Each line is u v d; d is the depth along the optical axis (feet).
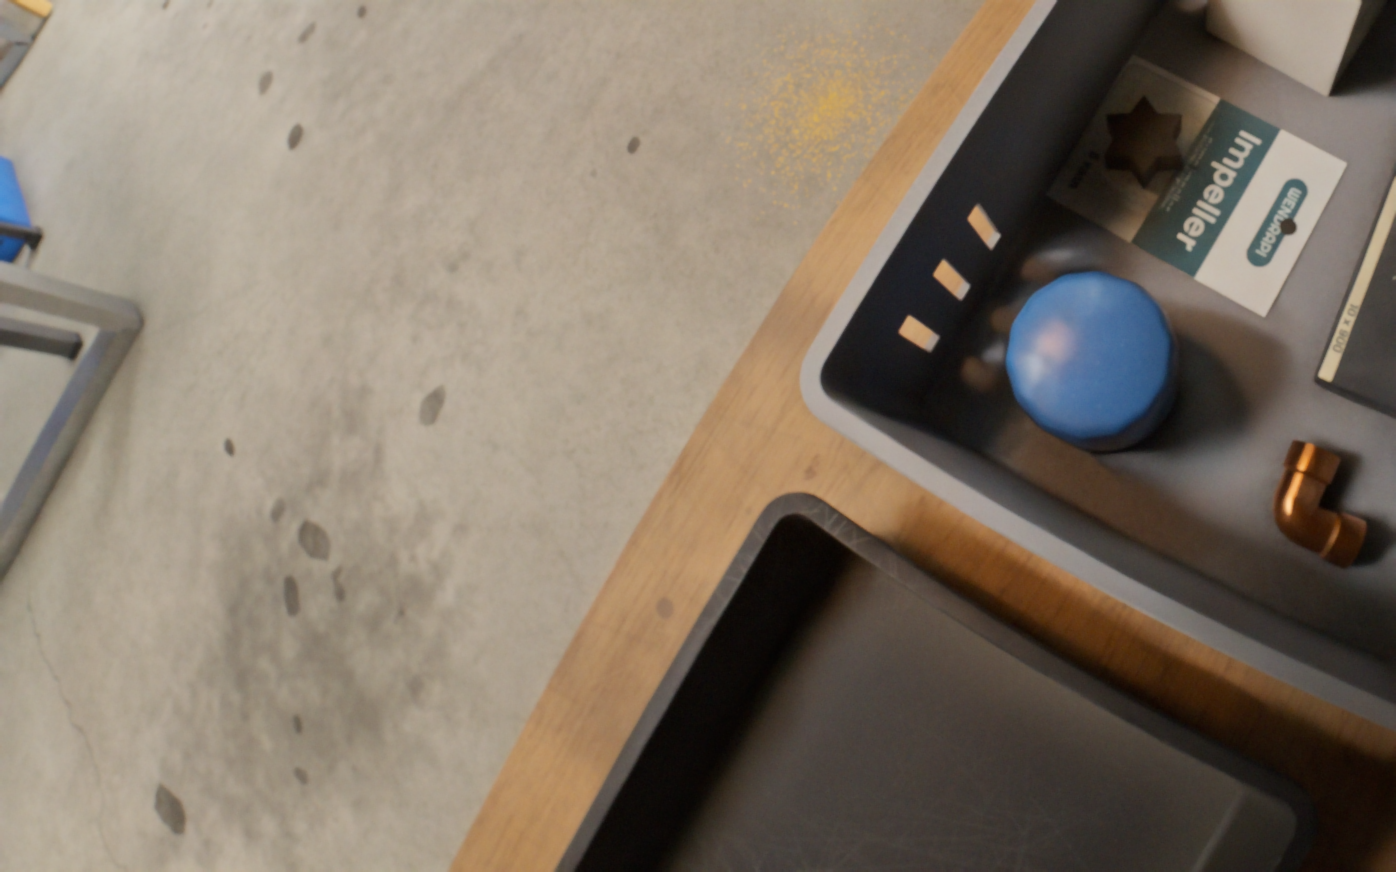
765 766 1.061
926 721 1.101
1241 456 1.260
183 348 2.116
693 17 2.618
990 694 1.120
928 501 1.251
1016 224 1.377
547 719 1.076
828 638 1.151
